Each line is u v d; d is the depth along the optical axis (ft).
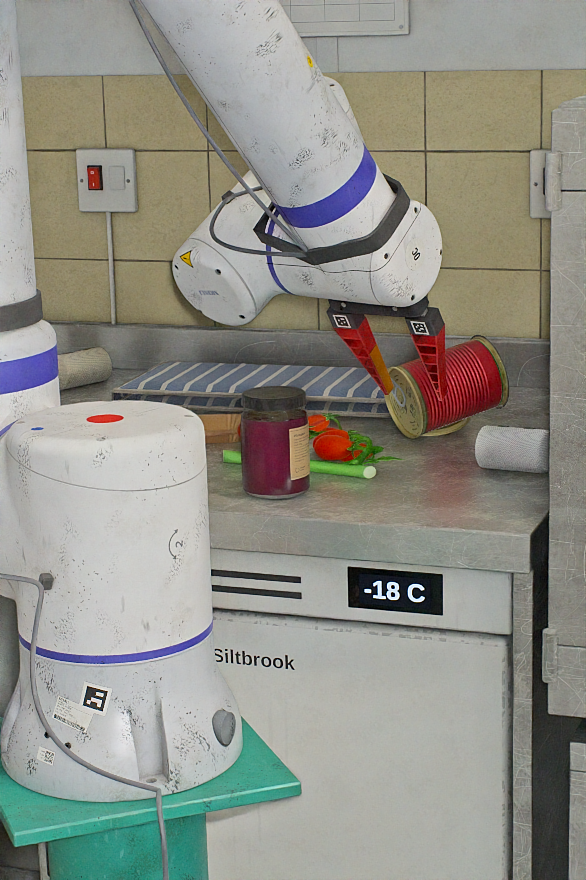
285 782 4.717
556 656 5.522
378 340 7.806
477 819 6.060
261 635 6.172
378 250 5.348
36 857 9.137
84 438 4.516
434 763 6.065
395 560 5.760
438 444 6.728
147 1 4.785
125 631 4.590
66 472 4.498
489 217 7.569
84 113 8.079
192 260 5.678
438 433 6.861
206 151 7.925
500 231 7.567
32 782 4.692
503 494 6.040
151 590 4.590
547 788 6.099
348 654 6.078
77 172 8.129
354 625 6.067
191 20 4.786
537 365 7.594
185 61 4.930
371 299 5.476
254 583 6.142
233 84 4.935
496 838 6.053
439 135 7.559
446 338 7.714
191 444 4.616
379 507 5.929
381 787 6.154
